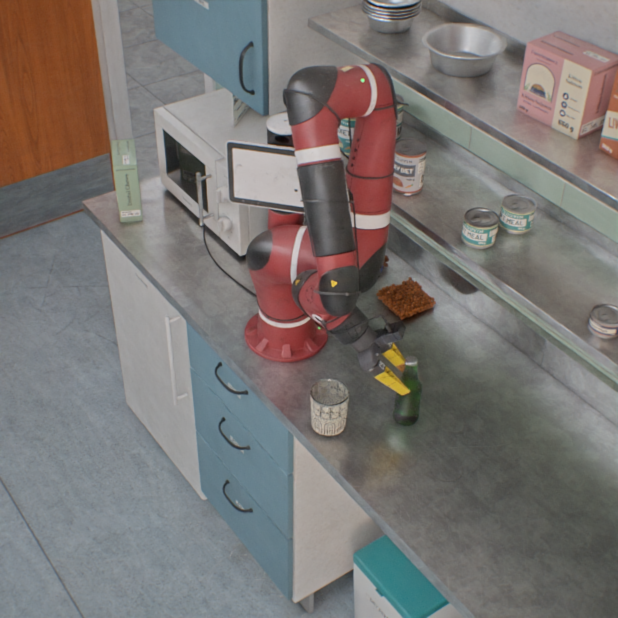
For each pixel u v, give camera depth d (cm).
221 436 274.1
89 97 420.1
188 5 253.0
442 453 218.1
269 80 236.8
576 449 219.6
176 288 262.8
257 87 238.7
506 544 199.2
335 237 191.7
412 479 212.2
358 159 204.4
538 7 202.0
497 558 196.5
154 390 315.3
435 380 236.3
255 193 220.3
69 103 415.9
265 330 241.5
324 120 188.8
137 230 283.5
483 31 208.6
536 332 236.9
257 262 220.0
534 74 184.7
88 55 409.2
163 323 284.0
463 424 225.1
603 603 188.8
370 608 267.0
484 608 187.6
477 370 239.3
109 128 440.0
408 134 248.2
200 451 294.6
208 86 336.6
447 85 199.7
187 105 286.0
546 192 219.9
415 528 202.1
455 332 250.2
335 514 266.4
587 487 211.1
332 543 274.0
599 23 190.6
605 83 179.3
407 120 251.6
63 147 425.6
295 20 231.3
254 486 266.6
